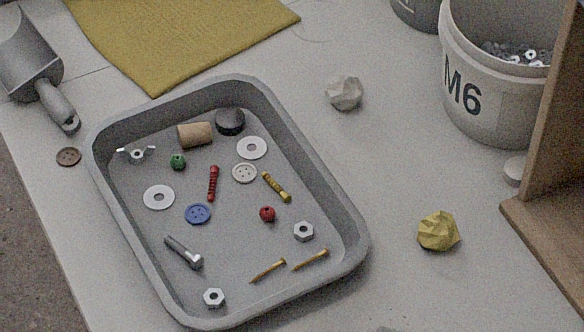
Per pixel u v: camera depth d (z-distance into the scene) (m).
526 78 1.052
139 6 1.270
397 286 1.050
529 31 1.208
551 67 0.953
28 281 1.928
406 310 1.035
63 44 1.240
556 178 1.086
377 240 1.081
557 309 1.035
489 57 1.050
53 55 1.189
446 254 1.072
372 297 1.043
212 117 1.170
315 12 1.269
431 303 1.039
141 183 1.119
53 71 1.176
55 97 1.152
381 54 1.229
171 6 1.270
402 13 1.251
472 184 1.122
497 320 1.028
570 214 1.084
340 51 1.232
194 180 1.121
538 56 1.213
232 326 0.989
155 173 1.127
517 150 1.148
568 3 0.895
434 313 1.033
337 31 1.251
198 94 1.155
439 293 1.045
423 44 1.238
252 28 1.247
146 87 1.195
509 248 1.075
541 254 1.057
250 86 1.160
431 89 1.198
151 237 1.080
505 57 1.207
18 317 1.885
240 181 1.116
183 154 1.141
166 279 1.037
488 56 1.050
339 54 1.230
